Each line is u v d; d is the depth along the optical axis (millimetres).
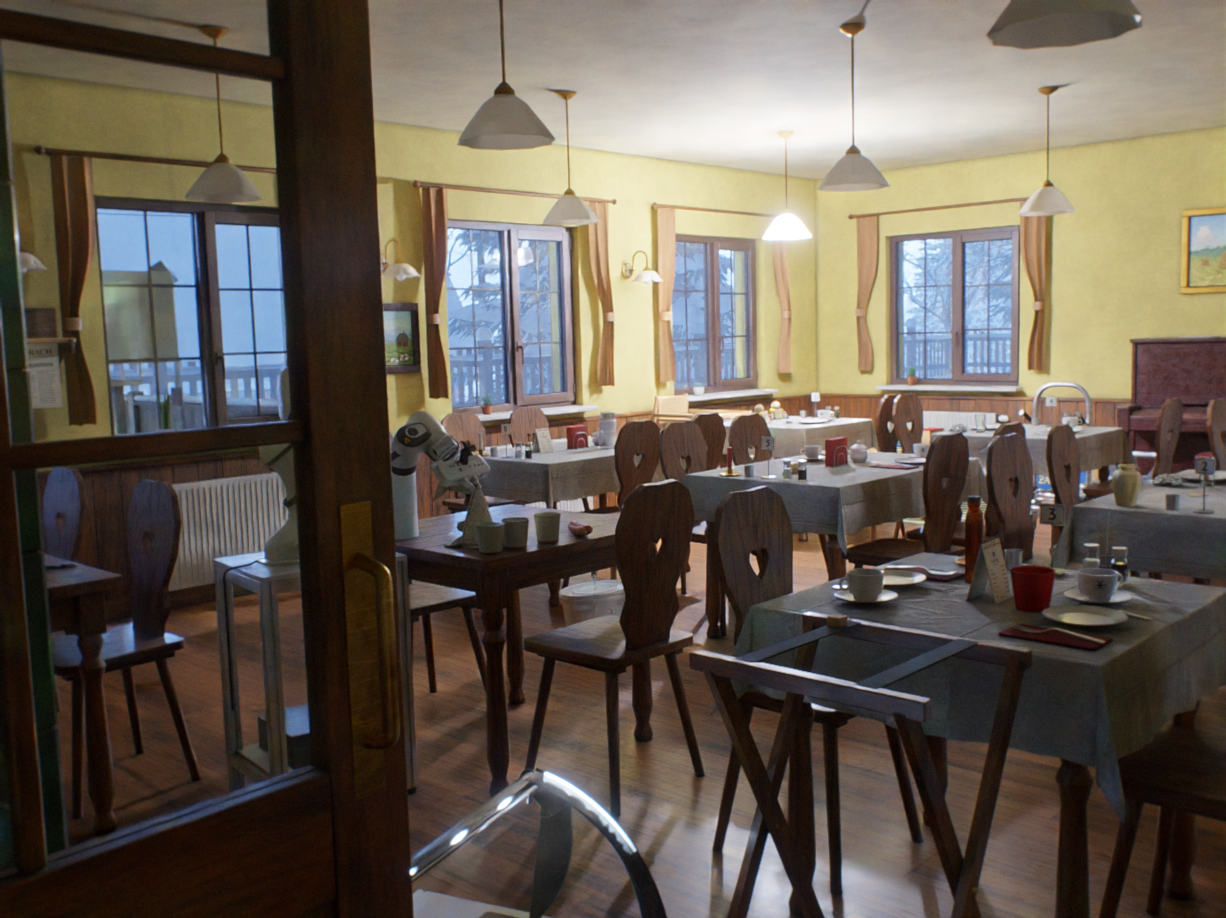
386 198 7099
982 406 9506
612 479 6187
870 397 10201
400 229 7186
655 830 3285
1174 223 8386
